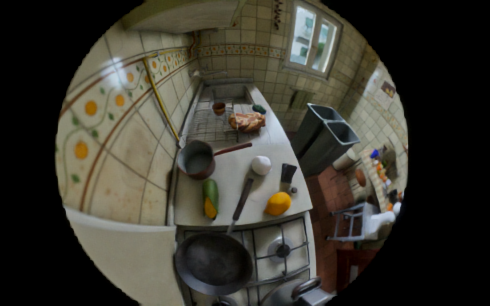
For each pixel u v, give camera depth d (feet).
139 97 0.703
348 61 1.784
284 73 3.123
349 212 2.915
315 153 2.859
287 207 0.951
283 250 0.847
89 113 0.235
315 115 2.562
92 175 0.275
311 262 0.709
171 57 1.111
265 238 1.025
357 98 2.631
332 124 2.354
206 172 1.257
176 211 1.122
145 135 0.857
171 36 0.887
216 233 0.901
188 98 2.123
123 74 0.428
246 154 1.597
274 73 3.166
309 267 0.668
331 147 2.170
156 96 0.921
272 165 1.482
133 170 0.675
